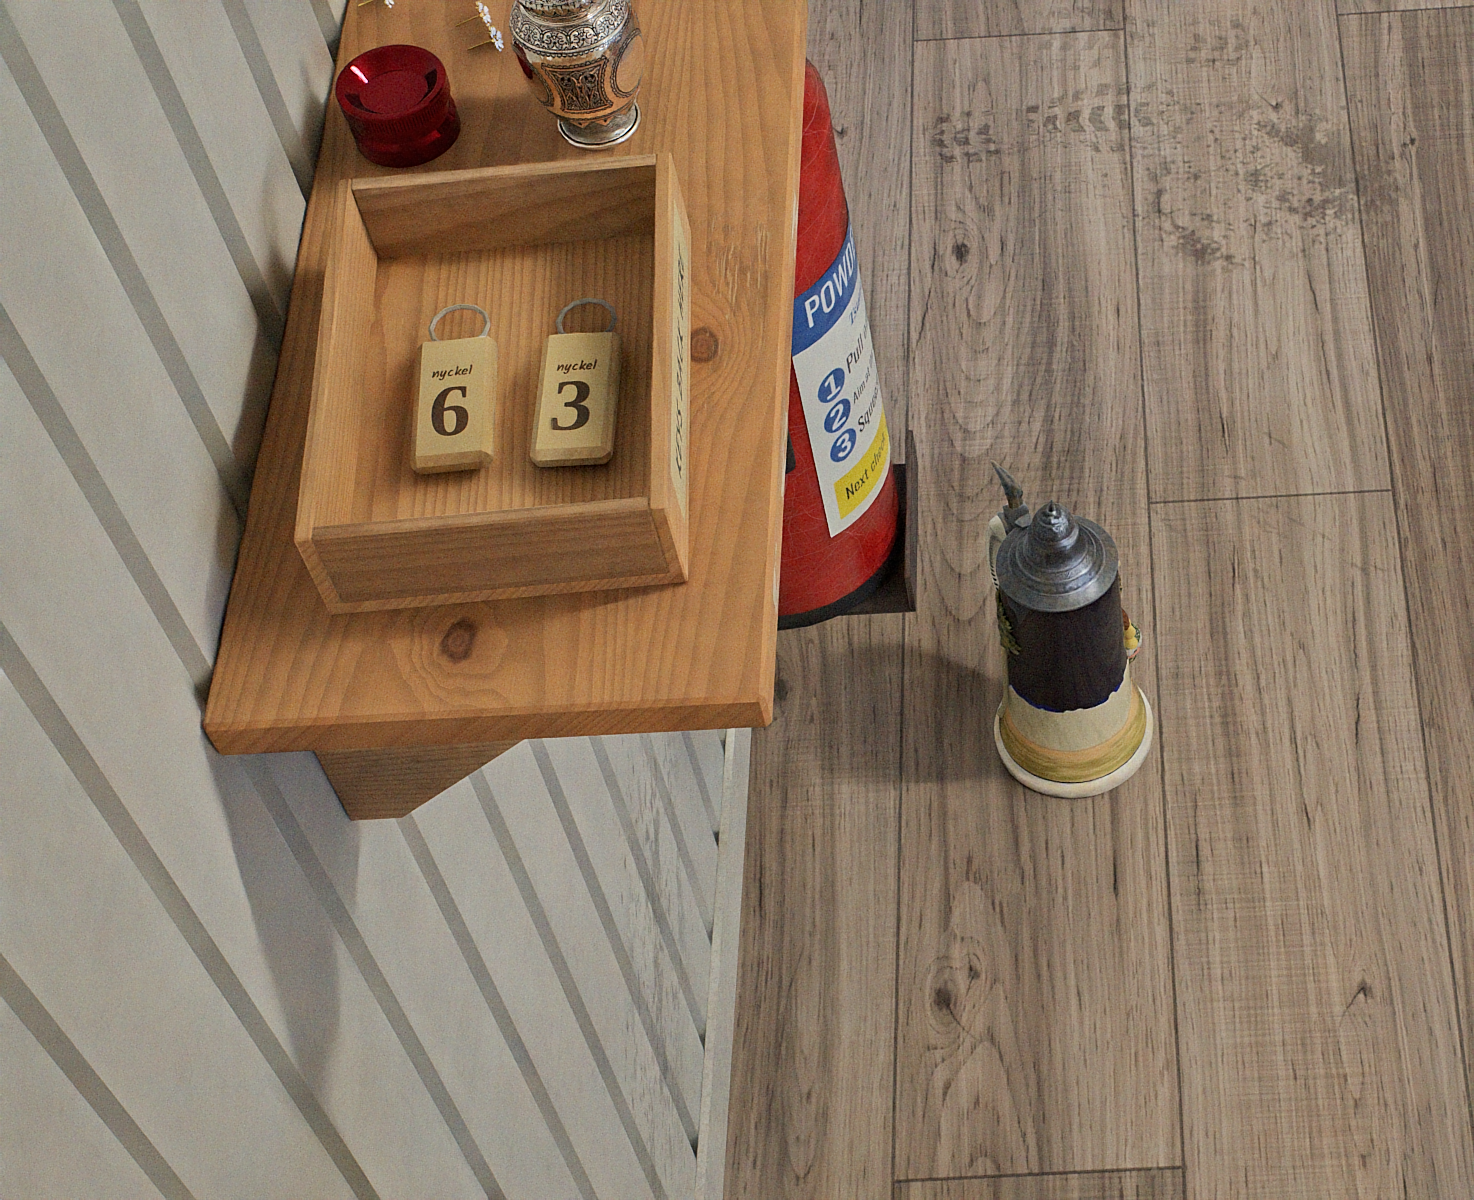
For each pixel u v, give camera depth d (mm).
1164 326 2381
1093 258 2434
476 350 1014
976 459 2300
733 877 2018
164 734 910
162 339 937
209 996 959
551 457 985
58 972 817
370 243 1053
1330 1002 1975
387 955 1150
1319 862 2046
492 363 1013
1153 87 2563
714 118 1111
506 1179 1333
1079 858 2058
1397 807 2072
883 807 2094
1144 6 2632
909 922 2031
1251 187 2478
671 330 988
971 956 2012
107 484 873
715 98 1118
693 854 1895
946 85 2578
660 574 963
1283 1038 1959
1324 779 2090
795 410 1582
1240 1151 1908
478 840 1309
